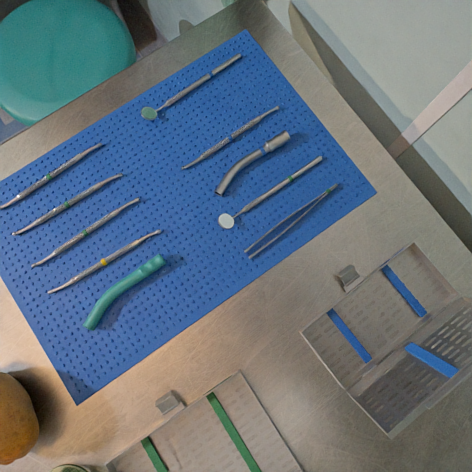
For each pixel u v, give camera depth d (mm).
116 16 906
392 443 462
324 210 514
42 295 492
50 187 519
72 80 861
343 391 473
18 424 415
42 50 875
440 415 468
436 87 469
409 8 434
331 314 484
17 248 503
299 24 641
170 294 493
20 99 854
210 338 485
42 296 492
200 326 488
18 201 515
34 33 884
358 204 516
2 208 509
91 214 512
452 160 521
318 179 521
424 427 465
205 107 542
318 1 564
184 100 543
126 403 470
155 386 474
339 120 542
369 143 535
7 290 495
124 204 509
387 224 513
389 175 527
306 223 511
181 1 1069
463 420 467
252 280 496
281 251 504
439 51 434
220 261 501
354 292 494
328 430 464
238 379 475
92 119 541
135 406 469
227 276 497
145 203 515
